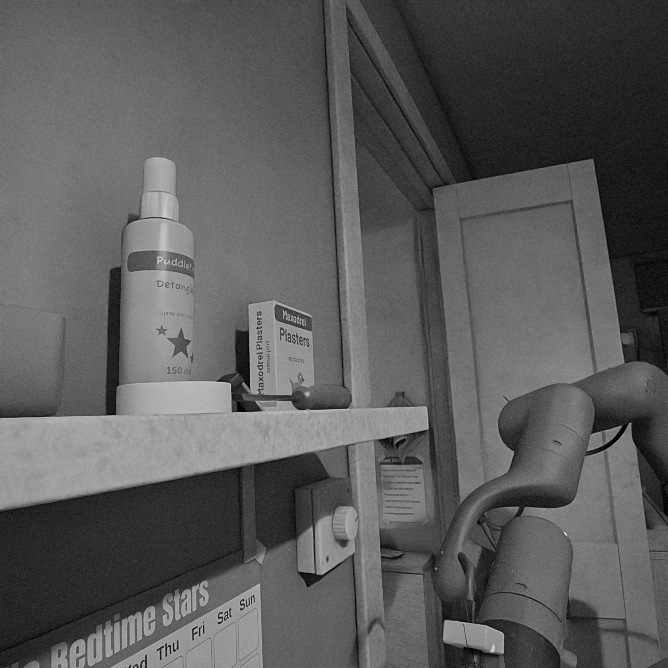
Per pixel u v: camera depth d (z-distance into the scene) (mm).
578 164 1384
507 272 1419
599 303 1317
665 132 1904
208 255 434
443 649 1512
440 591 548
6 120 278
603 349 1298
